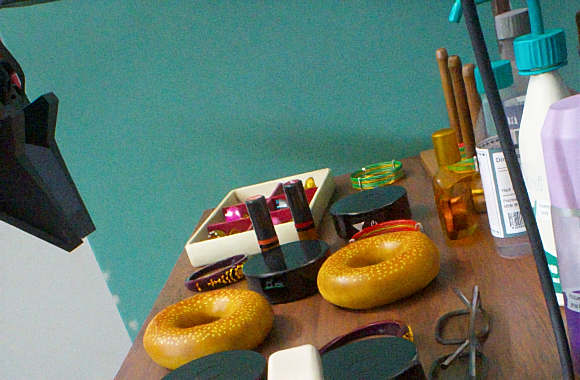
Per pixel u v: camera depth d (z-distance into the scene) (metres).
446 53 0.923
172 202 1.098
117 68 1.018
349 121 1.058
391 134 1.068
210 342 0.600
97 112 1.041
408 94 1.046
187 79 1.027
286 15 0.998
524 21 0.645
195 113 1.046
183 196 1.095
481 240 0.724
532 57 0.499
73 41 1.002
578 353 0.461
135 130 1.053
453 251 0.717
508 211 0.641
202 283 0.784
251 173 1.084
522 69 0.508
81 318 1.545
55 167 0.482
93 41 1.003
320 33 1.009
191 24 0.998
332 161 1.081
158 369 0.645
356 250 0.686
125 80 1.025
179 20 0.996
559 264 0.443
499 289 0.618
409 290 0.633
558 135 0.400
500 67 0.599
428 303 0.628
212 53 1.014
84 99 1.034
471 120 0.875
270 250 0.752
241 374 0.525
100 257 1.129
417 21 1.007
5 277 1.489
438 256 0.655
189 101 1.039
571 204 0.414
